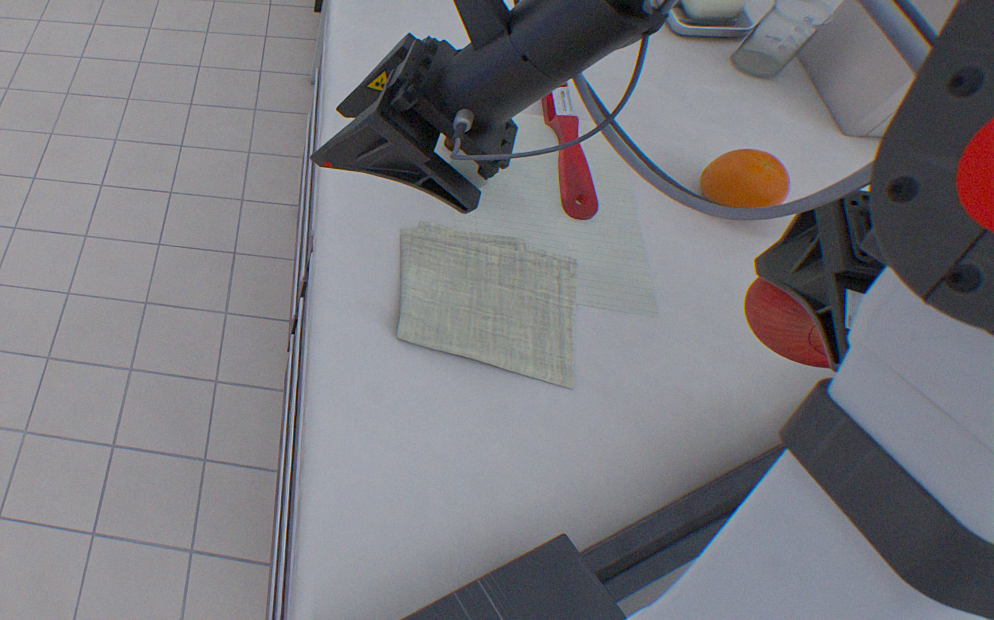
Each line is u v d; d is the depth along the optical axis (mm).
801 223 356
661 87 685
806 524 175
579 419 485
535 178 621
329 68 730
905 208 135
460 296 545
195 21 2244
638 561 406
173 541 1281
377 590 425
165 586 1236
